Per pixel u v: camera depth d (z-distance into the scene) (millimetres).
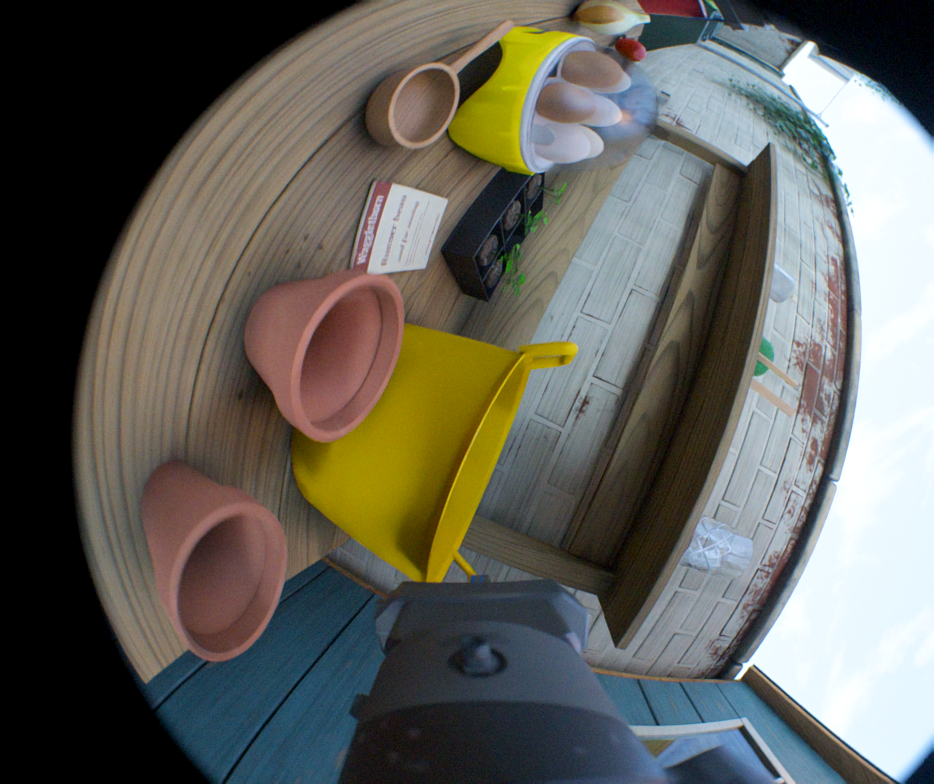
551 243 495
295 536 222
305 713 174
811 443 628
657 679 587
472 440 181
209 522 56
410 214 194
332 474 185
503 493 580
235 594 87
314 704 199
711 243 517
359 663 327
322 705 207
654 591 381
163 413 52
